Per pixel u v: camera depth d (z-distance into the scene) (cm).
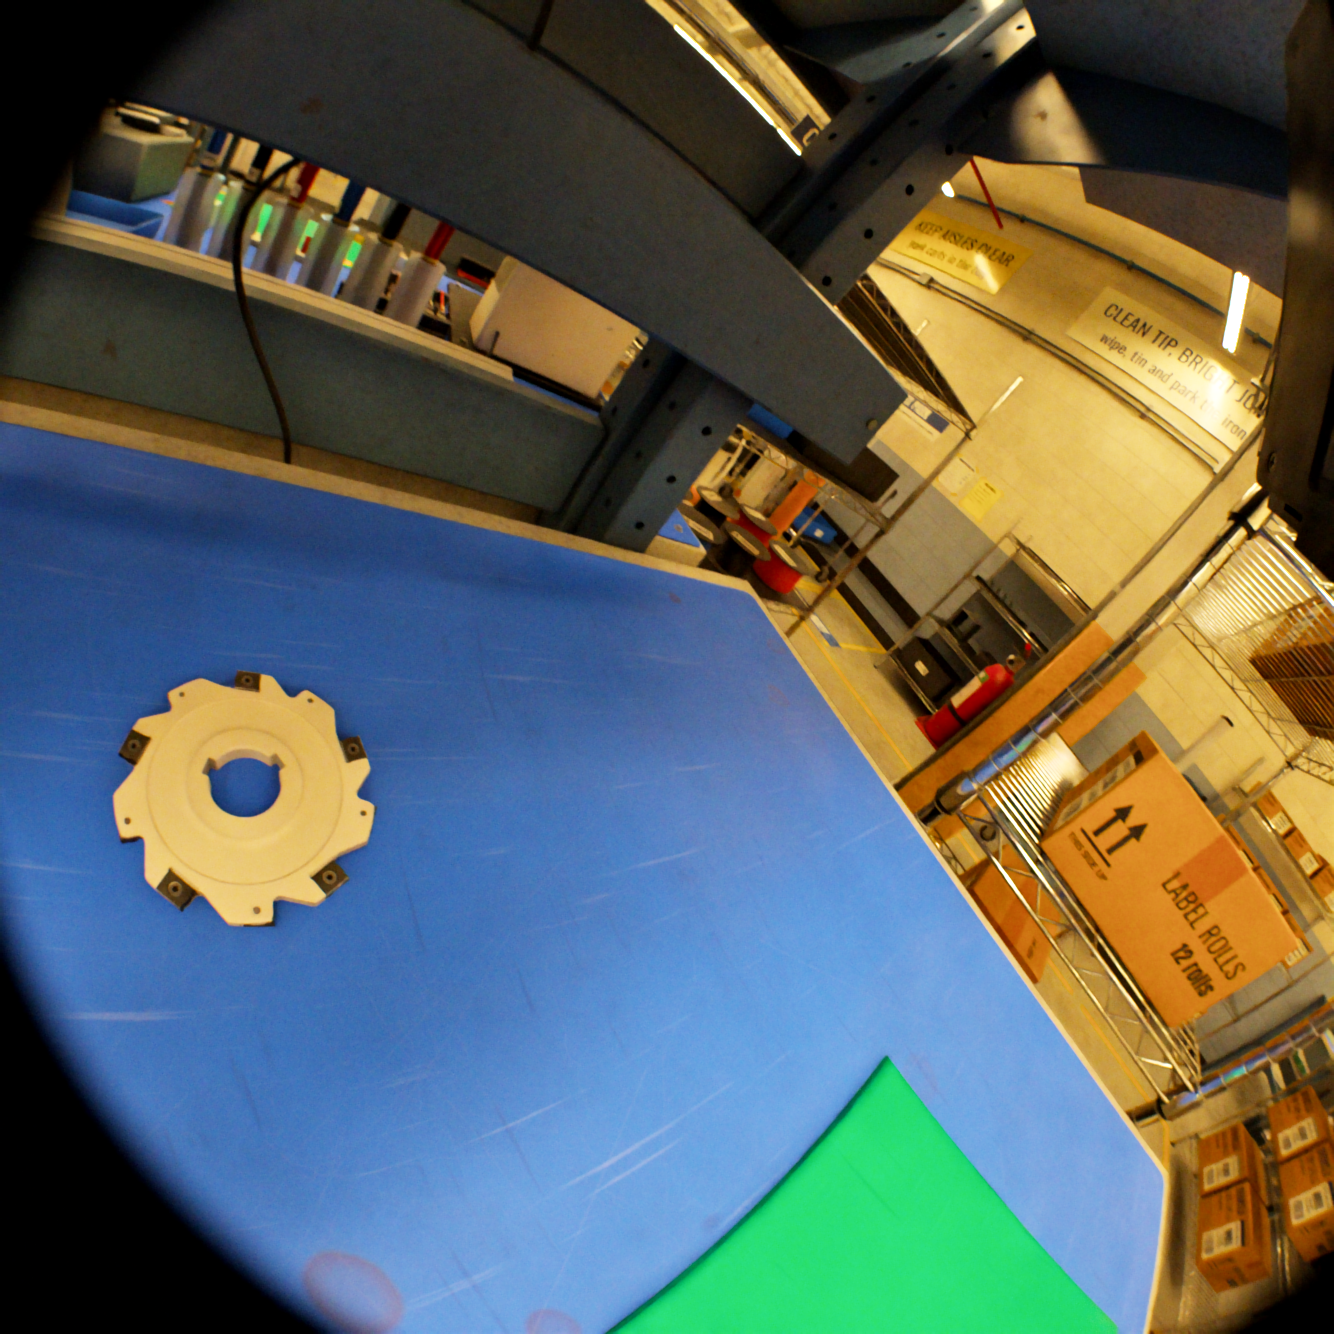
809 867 28.5
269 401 21.8
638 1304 6.3
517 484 39.2
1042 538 337.4
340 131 10.7
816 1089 16.8
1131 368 299.9
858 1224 11.4
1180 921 35.3
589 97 15.6
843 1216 11.6
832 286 33.7
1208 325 262.2
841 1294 8.4
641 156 19.3
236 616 14.1
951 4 24.9
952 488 384.1
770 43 41.4
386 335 25.6
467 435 33.4
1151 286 288.5
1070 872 43.2
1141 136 18.7
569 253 21.7
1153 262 286.0
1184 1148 130.2
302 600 17.3
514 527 33.9
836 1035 19.8
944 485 388.5
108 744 7.3
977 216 385.0
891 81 26.9
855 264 33.0
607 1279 6.7
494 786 19.1
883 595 407.5
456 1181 7.2
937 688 329.2
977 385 377.6
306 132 9.7
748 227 25.4
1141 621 39.0
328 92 9.0
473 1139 8.6
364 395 26.2
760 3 35.7
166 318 13.4
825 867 29.4
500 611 26.9
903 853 36.0
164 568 12.0
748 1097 15.0
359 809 13.6
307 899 10.2
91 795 6.1
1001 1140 18.3
